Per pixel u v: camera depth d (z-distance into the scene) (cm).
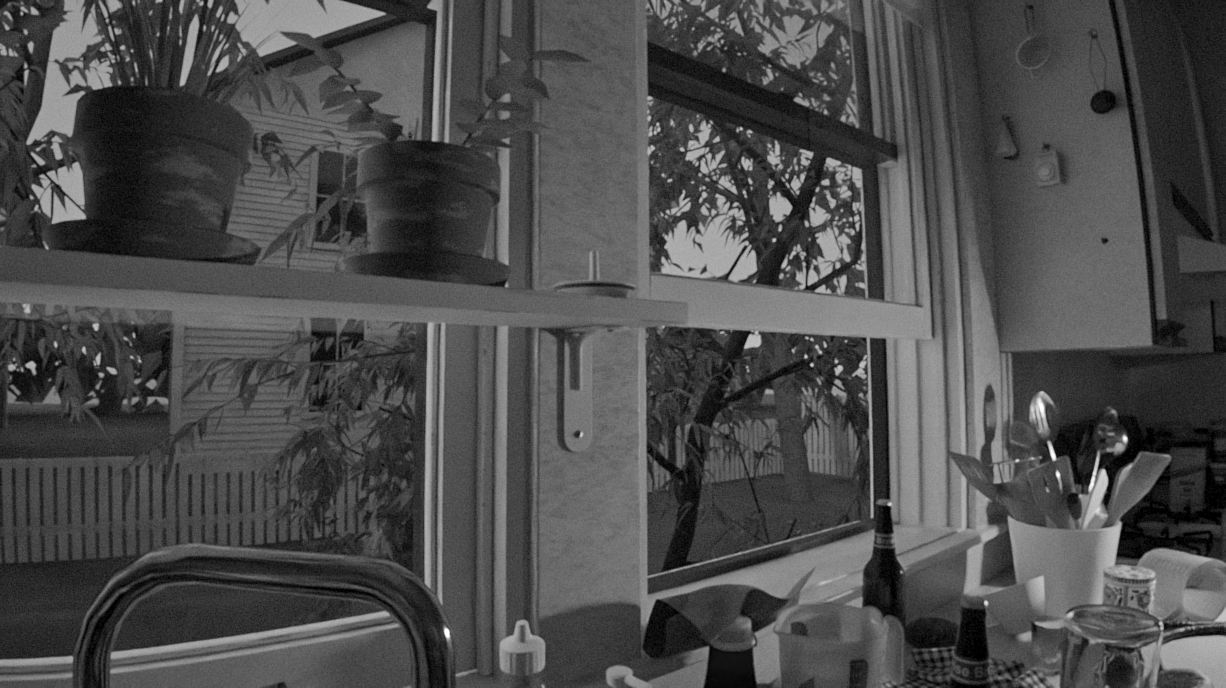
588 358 65.0
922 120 125.6
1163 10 147.9
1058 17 117.8
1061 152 118.0
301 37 41.6
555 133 64.9
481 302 45.1
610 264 68.0
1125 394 197.5
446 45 66.9
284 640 53.5
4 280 28.9
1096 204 112.6
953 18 127.3
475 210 46.9
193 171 36.0
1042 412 117.3
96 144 33.8
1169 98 130.2
